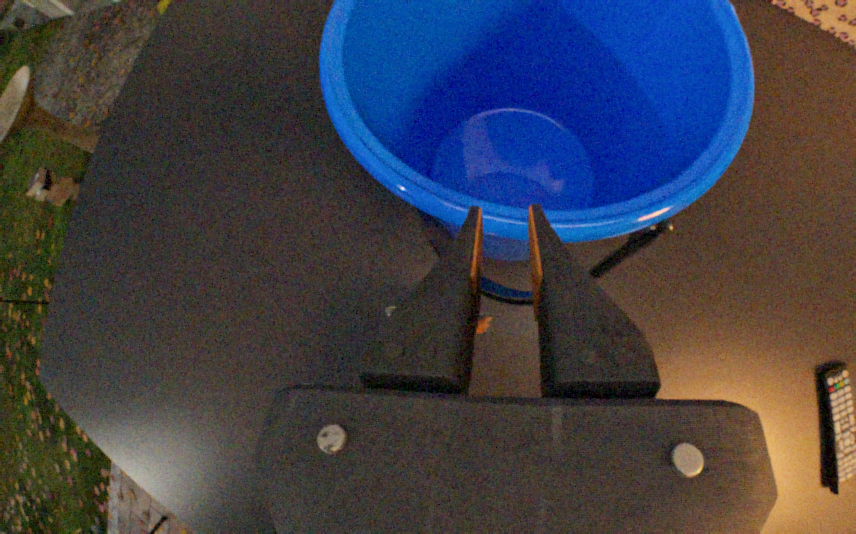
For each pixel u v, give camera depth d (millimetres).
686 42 181
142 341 513
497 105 423
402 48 263
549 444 53
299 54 506
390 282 440
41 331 1565
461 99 391
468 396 64
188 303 498
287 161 487
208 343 484
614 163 332
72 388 549
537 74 352
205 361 483
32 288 1640
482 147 428
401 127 312
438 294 93
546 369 80
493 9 271
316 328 453
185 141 535
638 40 230
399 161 172
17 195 1816
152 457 491
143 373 507
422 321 85
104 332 537
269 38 524
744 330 353
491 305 415
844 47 336
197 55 558
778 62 363
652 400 55
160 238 524
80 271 568
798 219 346
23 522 1565
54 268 1590
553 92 369
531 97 396
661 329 375
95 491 1390
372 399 65
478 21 283
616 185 316
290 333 459
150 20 1653
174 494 477
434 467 53
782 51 362
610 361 67
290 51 511
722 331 359
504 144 423
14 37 2406
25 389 1595
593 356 68
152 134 558
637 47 237
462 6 262
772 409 334
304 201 474
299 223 472
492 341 411
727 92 146
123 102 594
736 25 140
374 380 80
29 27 2296
